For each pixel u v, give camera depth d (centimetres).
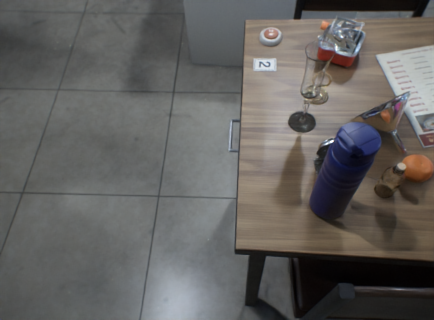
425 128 88.6
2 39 219.1
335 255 75.2
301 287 97.4
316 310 74.4
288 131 90.5
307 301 95.6
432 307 63.4
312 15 170.2
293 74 99.5
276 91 96.9
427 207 79.2
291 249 75.9
